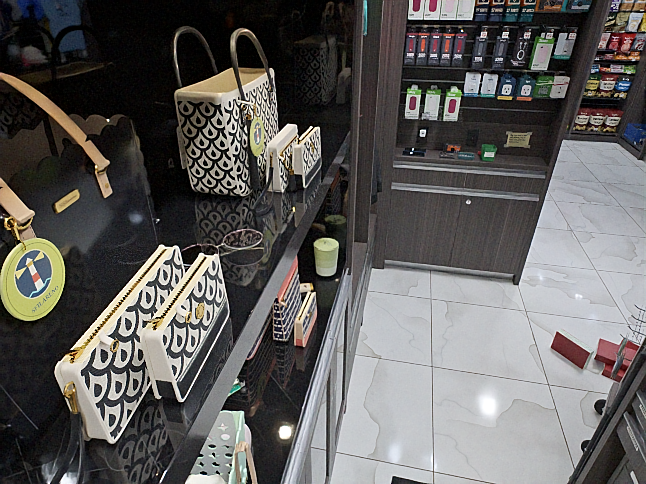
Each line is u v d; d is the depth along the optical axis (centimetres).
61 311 42.8
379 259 313.6
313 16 115.8
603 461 150.1
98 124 55.6
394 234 300.0
